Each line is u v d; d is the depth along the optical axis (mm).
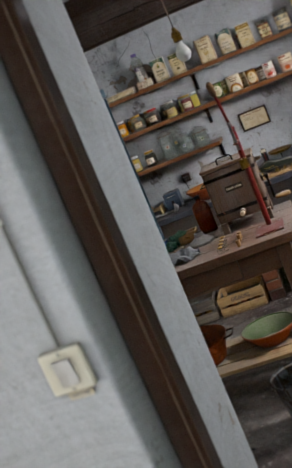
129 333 1109
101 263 1086
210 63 4536
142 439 1042
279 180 4474
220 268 3160
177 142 4856
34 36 1054
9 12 1008
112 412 1032
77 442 1056
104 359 1015
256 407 3387
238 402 3520
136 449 1042
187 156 4724
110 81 4947
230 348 3628
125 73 4915
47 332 1012
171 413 1135
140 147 5038
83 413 1040
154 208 5004
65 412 1045
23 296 1003
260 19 4667
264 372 3733
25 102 1038
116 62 4905
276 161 4699
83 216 1070
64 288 989
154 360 1115
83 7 3811
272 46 4701
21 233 978
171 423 1140
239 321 4652
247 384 3678
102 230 1073
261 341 3371
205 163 4990
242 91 4549
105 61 4916
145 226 1511
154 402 1135
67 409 1043
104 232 1074
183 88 4877
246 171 3188
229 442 1541
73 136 1067
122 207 1390
